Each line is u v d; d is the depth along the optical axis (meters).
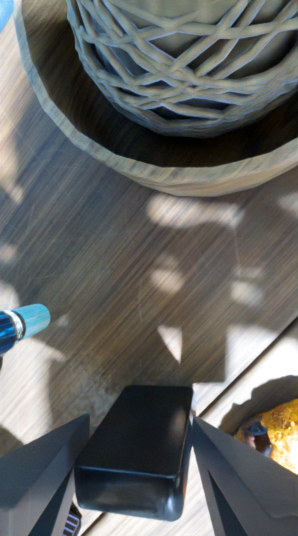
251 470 0.077
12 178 0.159
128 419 0.114
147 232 0.142
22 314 0.111
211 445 0.094
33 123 0.155
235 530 0.083
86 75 0.131
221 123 0.090
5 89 0.159
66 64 0.121
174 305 0.139
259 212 0.130
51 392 0.156
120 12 0.073
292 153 0.079
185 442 0.099
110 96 0.094
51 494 0.081
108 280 0.147
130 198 0.143
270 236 0.129
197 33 0.070
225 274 0.134
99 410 0.149
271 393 0.130
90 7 0.078
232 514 0.086
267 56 0.078
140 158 0.127
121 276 0.145
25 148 0.157
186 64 0.075
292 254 0.127
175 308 0.139
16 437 0.161
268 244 0.129
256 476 0.075
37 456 0.082
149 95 0.084
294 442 0.110
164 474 0.085
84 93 0.129
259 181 0.101
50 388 0.156
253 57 0.073
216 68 0.078
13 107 0.158
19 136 0.157
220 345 0.135
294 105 0.114
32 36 0.100
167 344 0.140
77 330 0.151
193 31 0.070
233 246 0.132
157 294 0.141
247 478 0.074
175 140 0.126
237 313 0.133
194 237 0.137
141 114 0.093
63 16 0.118
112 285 0.146
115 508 0.087
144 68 0.078
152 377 0.142
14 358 0.161
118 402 0.128
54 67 0.111
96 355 0.149
